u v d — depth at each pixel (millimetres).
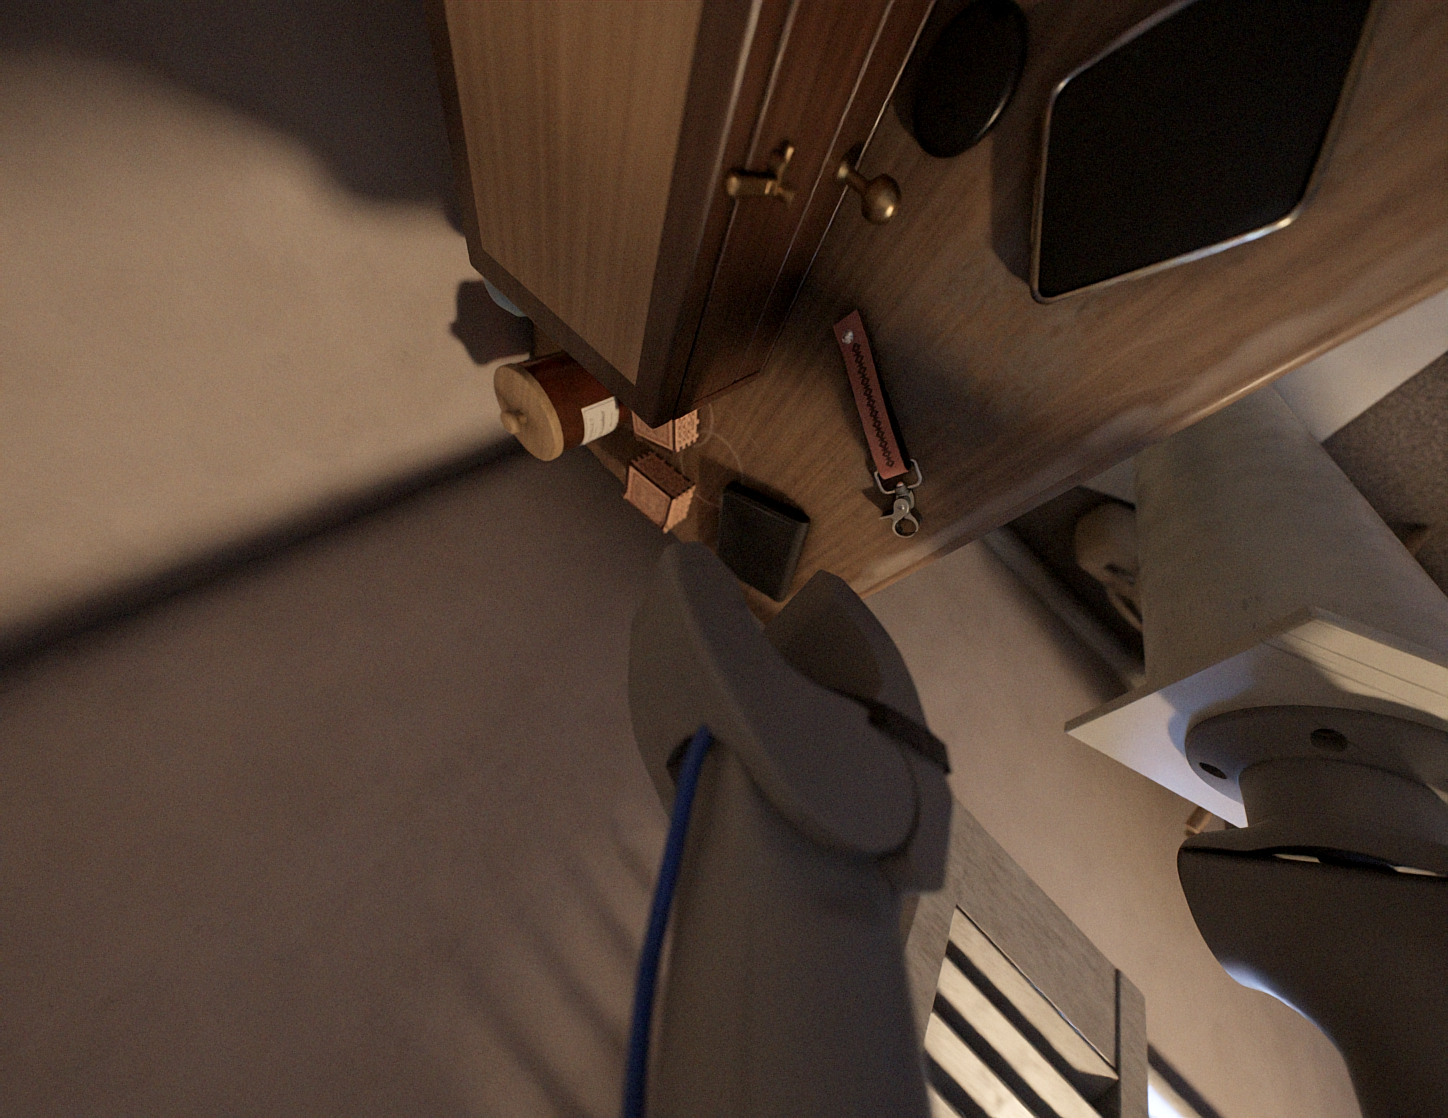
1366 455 655
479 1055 318
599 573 534
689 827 117
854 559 335
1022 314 187
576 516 555
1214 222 137
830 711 113
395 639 410
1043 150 149
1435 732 193
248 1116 266
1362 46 108
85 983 262
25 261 189
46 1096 242
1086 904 641
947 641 774
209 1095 264
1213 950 203
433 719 395
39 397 222
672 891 101
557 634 478
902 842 96
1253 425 423
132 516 293
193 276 230
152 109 185
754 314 213
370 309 307
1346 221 129
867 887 97
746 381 271
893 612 745
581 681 467
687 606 121
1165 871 755
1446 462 615
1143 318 166
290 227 244
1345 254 132
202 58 185
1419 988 153
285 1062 280
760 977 81
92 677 317
